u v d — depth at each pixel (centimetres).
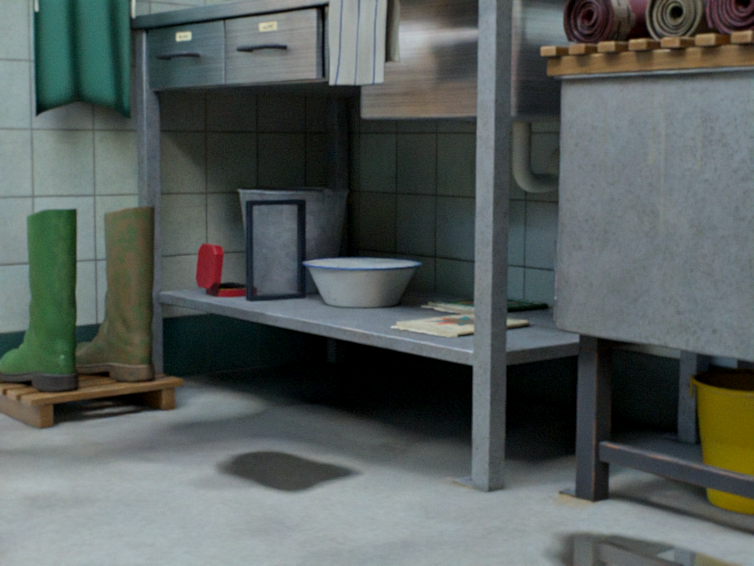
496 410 210.3
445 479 219.2
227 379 310.2
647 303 187.3
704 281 179.1
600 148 192.3
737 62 170.9
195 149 310.0
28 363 265.1
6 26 277.5
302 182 331.0
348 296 269.9
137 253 266.8
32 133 283.4
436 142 306.0
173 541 184.2
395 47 214.2
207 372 317.9
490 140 204.8
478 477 212.2
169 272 308.5
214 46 267.2
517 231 286.8
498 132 204.9
